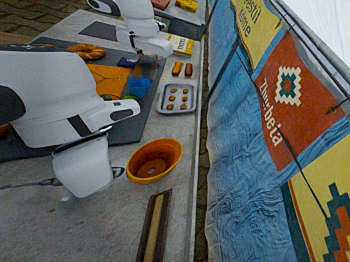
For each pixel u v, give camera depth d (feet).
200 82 2.883
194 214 1.569
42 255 1.095
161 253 1.361
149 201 1.539
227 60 4.030
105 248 1.254
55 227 1.194
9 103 0.638
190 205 1.661
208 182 3.690
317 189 1.187
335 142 1.500
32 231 1.133
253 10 3.093
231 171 2.919
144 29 1.844
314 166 1.254
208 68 6.800
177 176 1.851
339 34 1.083
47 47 0.754
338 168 1.099
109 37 2.633
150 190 1.636
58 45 2.037
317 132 1.284
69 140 0.805
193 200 1.641
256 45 2.729
